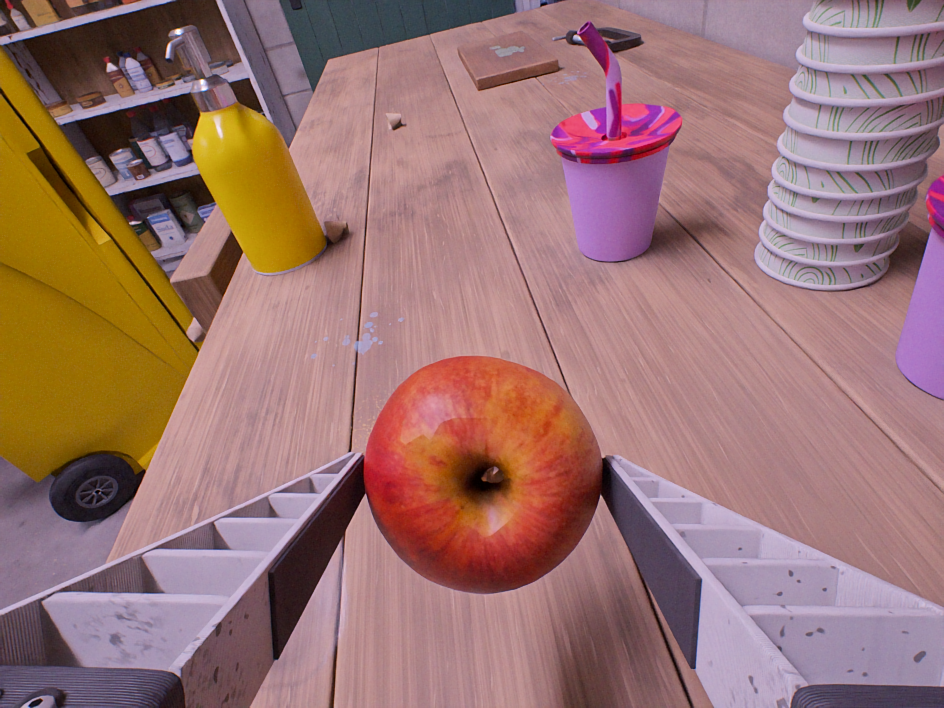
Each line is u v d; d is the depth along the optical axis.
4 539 1.495
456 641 0.217
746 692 0.069
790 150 0.306
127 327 1.365
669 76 0.715
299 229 0.481
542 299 0.385
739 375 0.294
